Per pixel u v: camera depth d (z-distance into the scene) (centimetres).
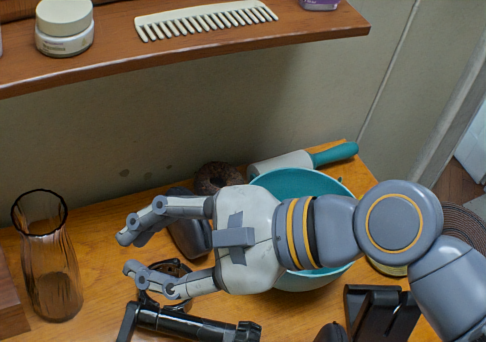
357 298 80.7
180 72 75.6
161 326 69.3
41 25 48.7
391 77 100.9
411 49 97.0
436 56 102.8
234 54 77.8
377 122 111.0
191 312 75.1
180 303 71.4
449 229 214.0
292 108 94.0
